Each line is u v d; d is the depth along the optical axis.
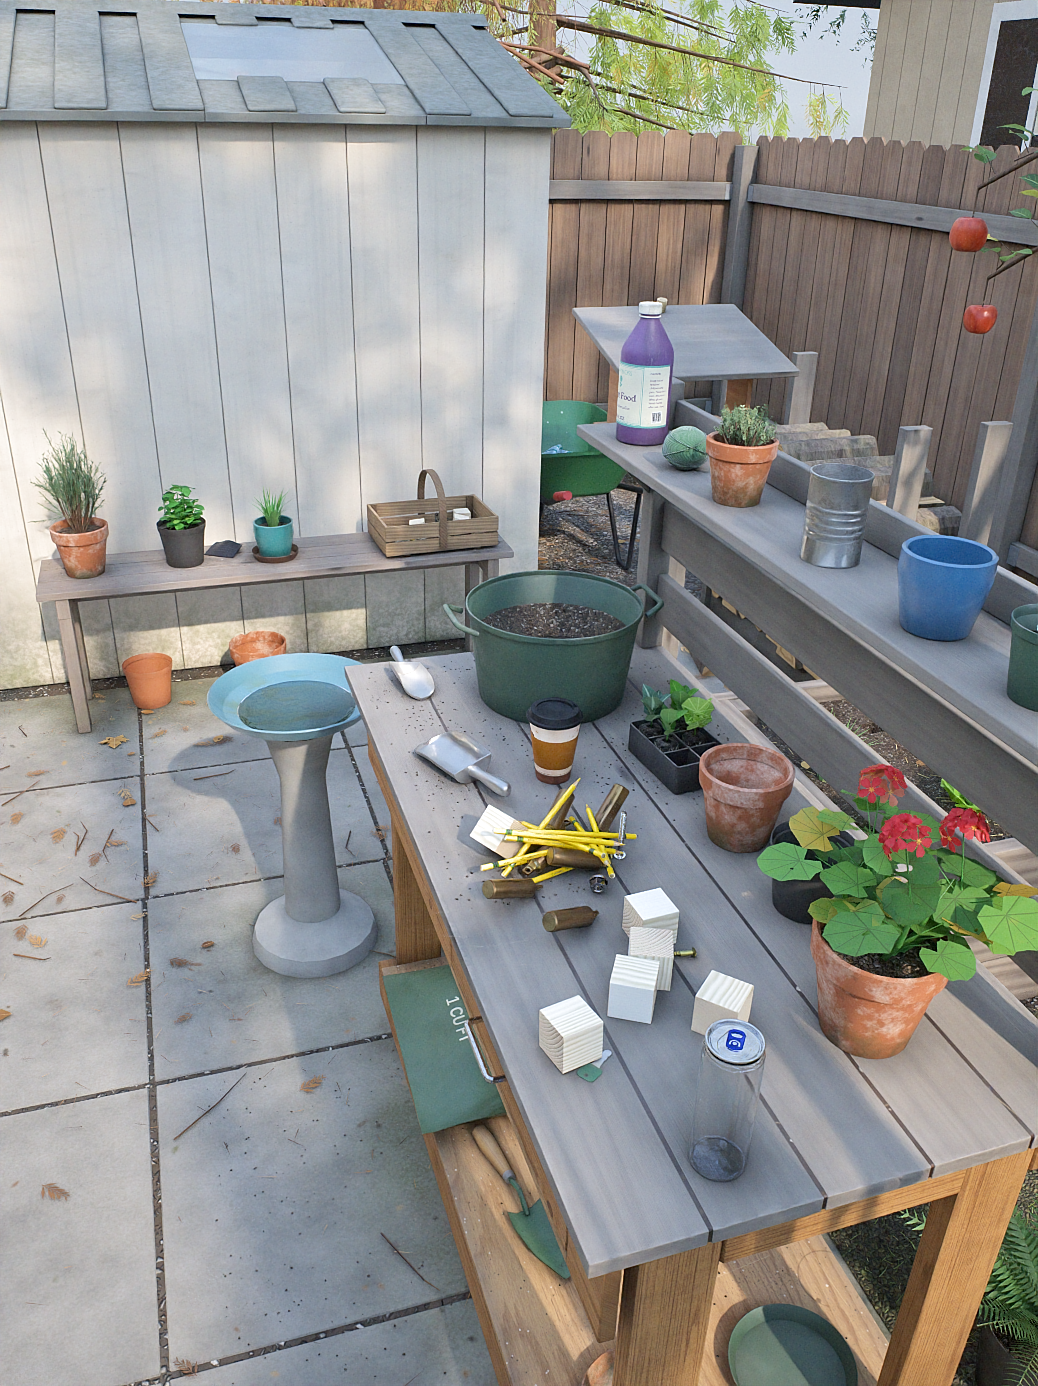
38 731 3.526
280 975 2.556
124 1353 1.762
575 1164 1.080
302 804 2.450
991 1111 1.146
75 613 3.574
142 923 2.709
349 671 2.020
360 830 3.080
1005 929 1.086
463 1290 1.876
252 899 2.800
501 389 3.832
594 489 4.676
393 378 3.703
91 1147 2.117
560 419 5.187
